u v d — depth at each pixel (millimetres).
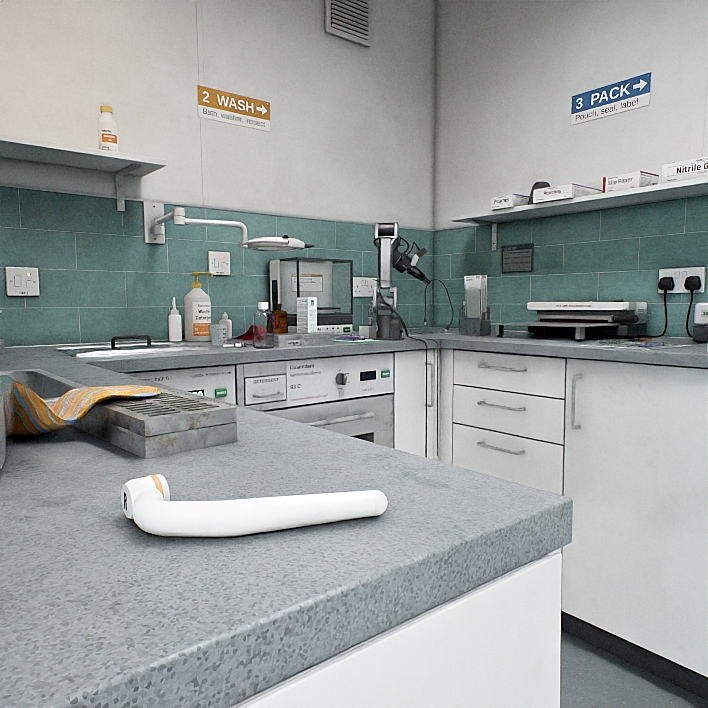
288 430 628
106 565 311
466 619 337
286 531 353
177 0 2070
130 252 2013
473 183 2736
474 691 346
